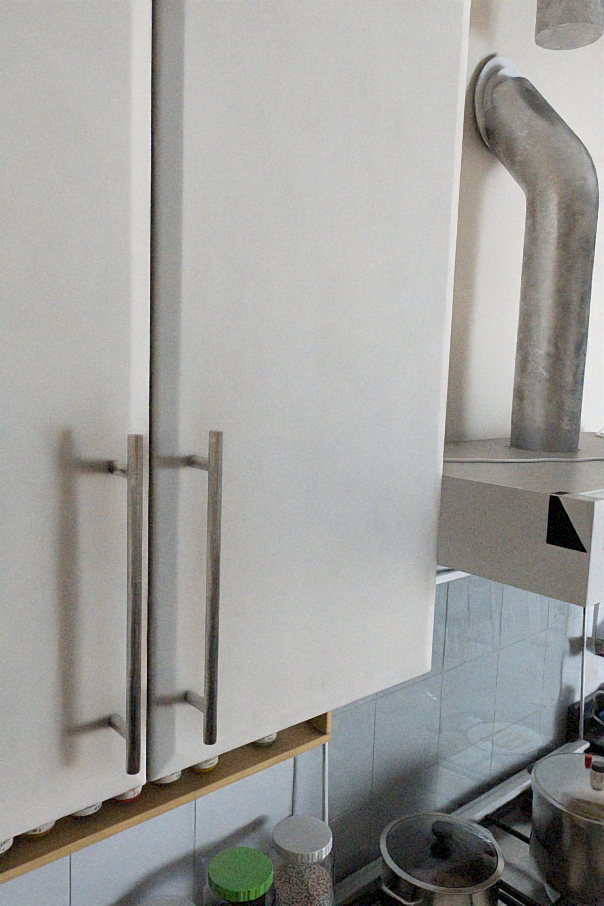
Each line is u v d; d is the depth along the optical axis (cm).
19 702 56.8
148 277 60.2
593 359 180.1
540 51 150.9
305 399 72.3
